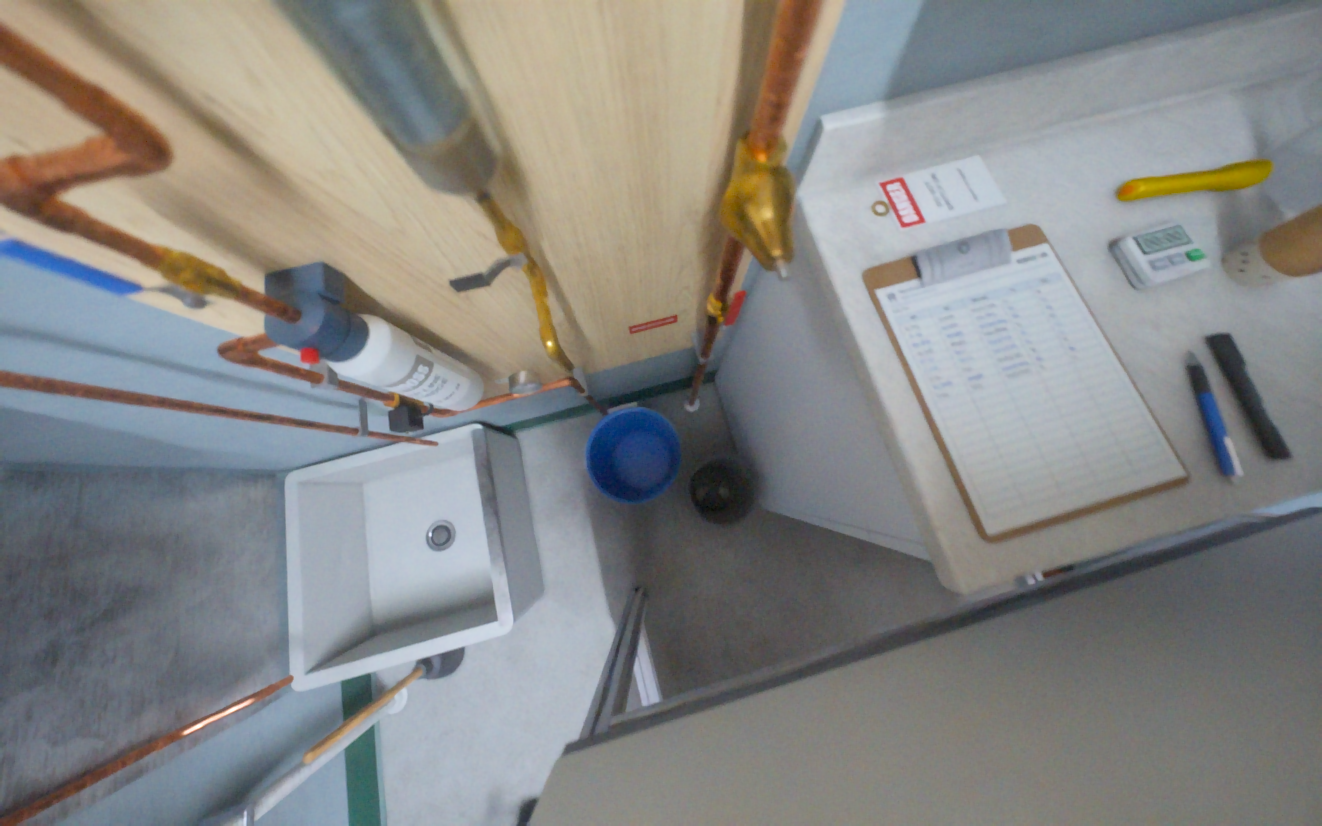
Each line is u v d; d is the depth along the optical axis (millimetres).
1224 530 523
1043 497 342
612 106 278
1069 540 337
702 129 316
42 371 410
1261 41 389
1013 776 265
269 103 223
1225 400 362
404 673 1092
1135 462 347
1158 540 821
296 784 776
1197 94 442
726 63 269
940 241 409
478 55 227
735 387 1006
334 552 1028
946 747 301
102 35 180
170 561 734
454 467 1185
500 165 300
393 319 459
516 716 1060
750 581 1125
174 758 673
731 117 312
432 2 199
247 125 230
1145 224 408
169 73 199
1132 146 431
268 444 793
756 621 1100
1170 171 422
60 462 626
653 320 659
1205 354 373
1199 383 360
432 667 1013
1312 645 297
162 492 748
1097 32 344
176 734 659
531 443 1237
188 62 197
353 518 1114
